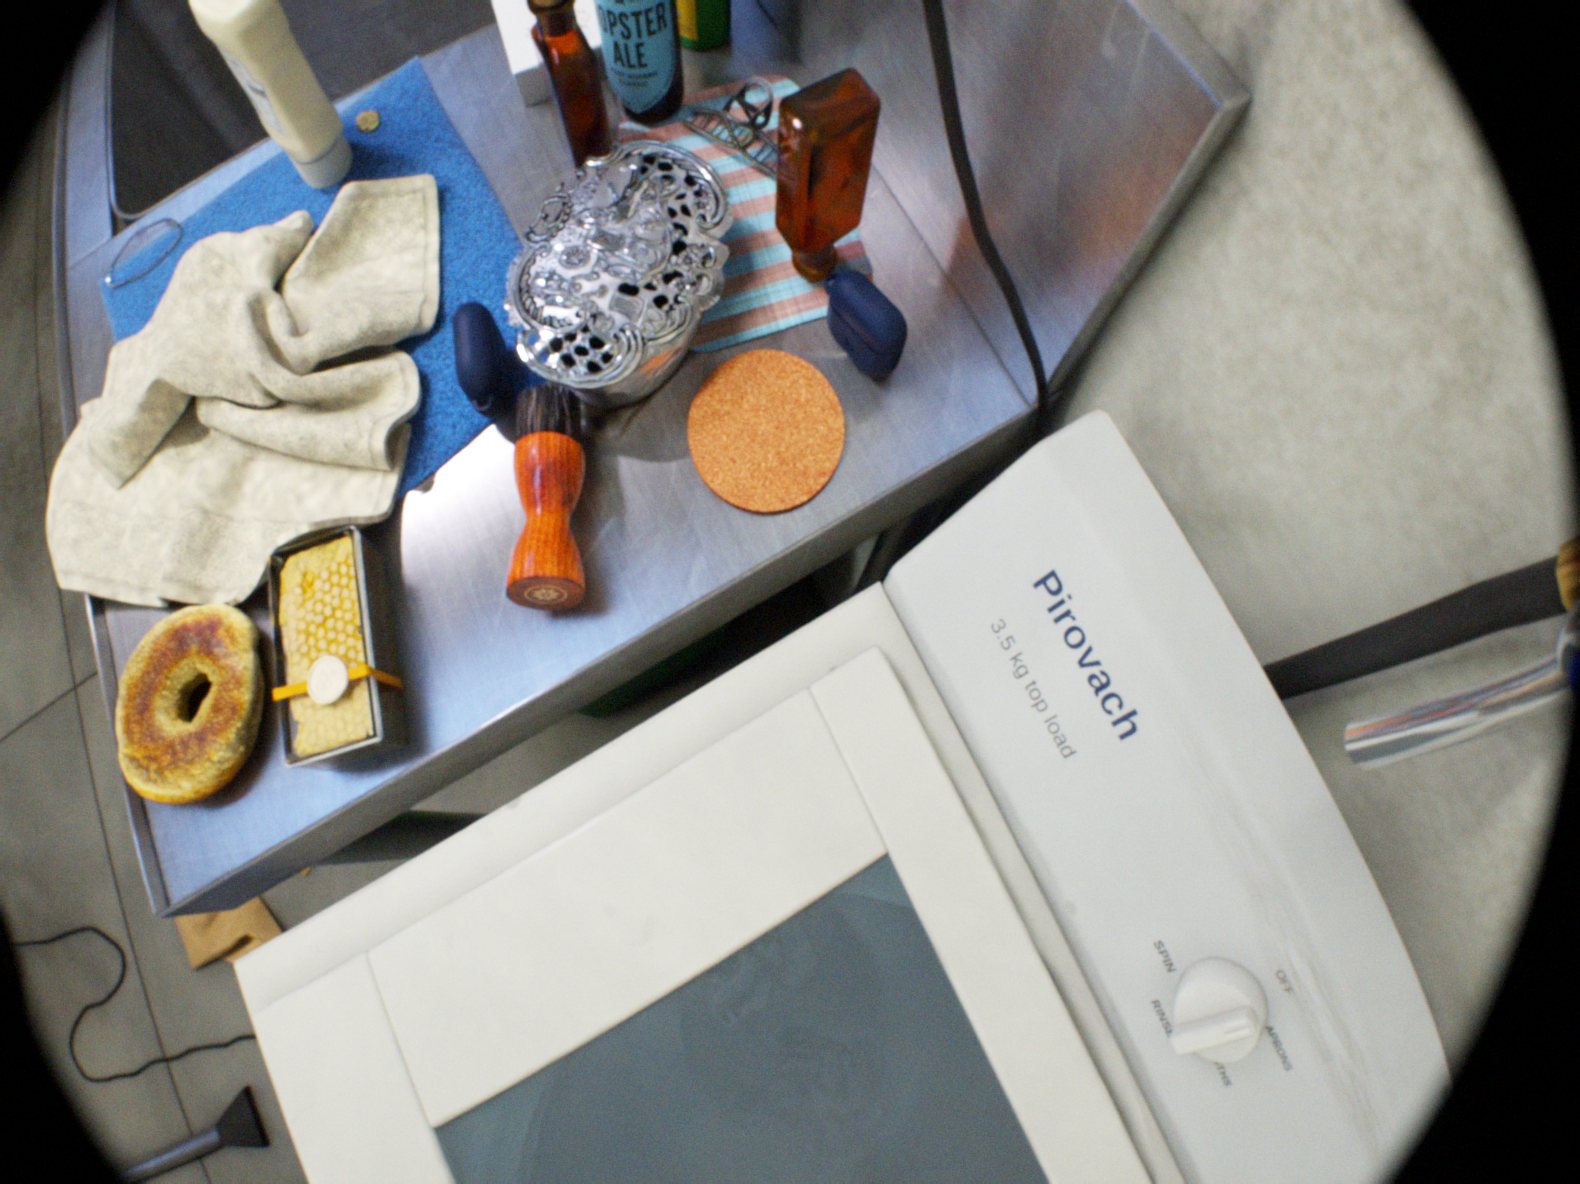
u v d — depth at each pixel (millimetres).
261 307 425
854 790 386
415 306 464
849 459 453
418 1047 351
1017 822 385
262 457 447
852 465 452
